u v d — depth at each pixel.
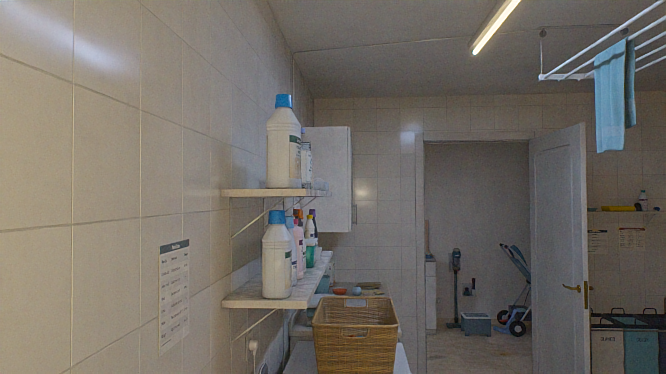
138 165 0.842
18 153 0.547
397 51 2.749
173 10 1.006
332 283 3.655
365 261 3.990
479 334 5.411
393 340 2.048
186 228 1.071
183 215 1.053
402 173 3.985
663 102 3.837
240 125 1.562
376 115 4.014
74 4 0.657
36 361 0.574
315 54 2.797
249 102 1.691
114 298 0.757
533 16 2.223
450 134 3.948
